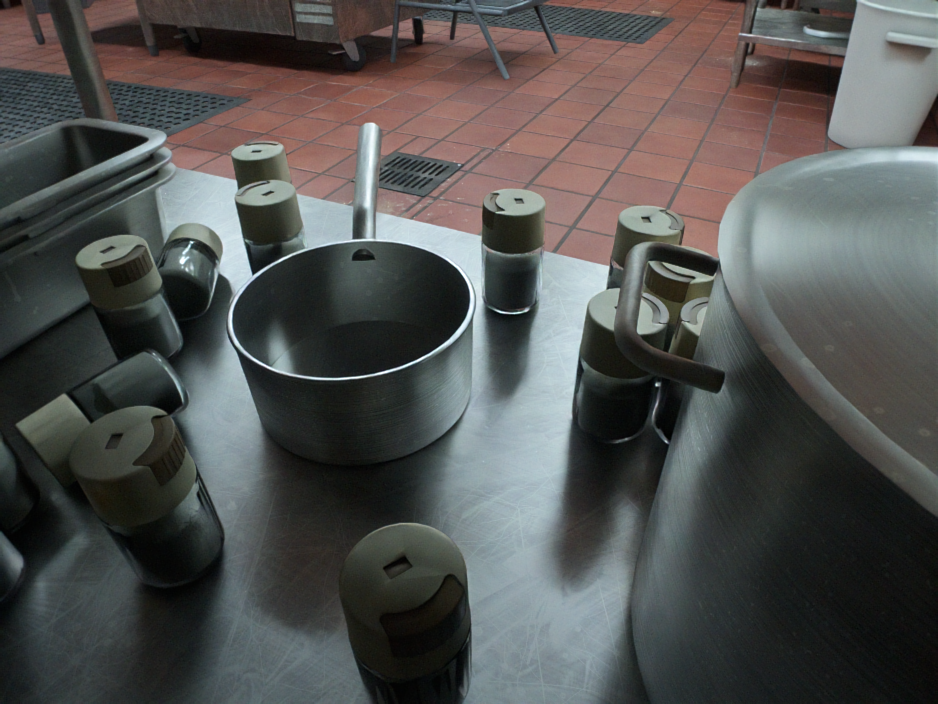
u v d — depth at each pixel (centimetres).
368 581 26.8
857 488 15.9
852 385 17.3
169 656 34.6
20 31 294.4
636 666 34.3
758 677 22.1
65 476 41.7
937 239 22.7
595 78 211.2
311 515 42.4
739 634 22.6
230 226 75.0
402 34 264.0
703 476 24.1
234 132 171.1
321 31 199.6
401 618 25.6
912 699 16.4
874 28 144.2
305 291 54.7
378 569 27.3
